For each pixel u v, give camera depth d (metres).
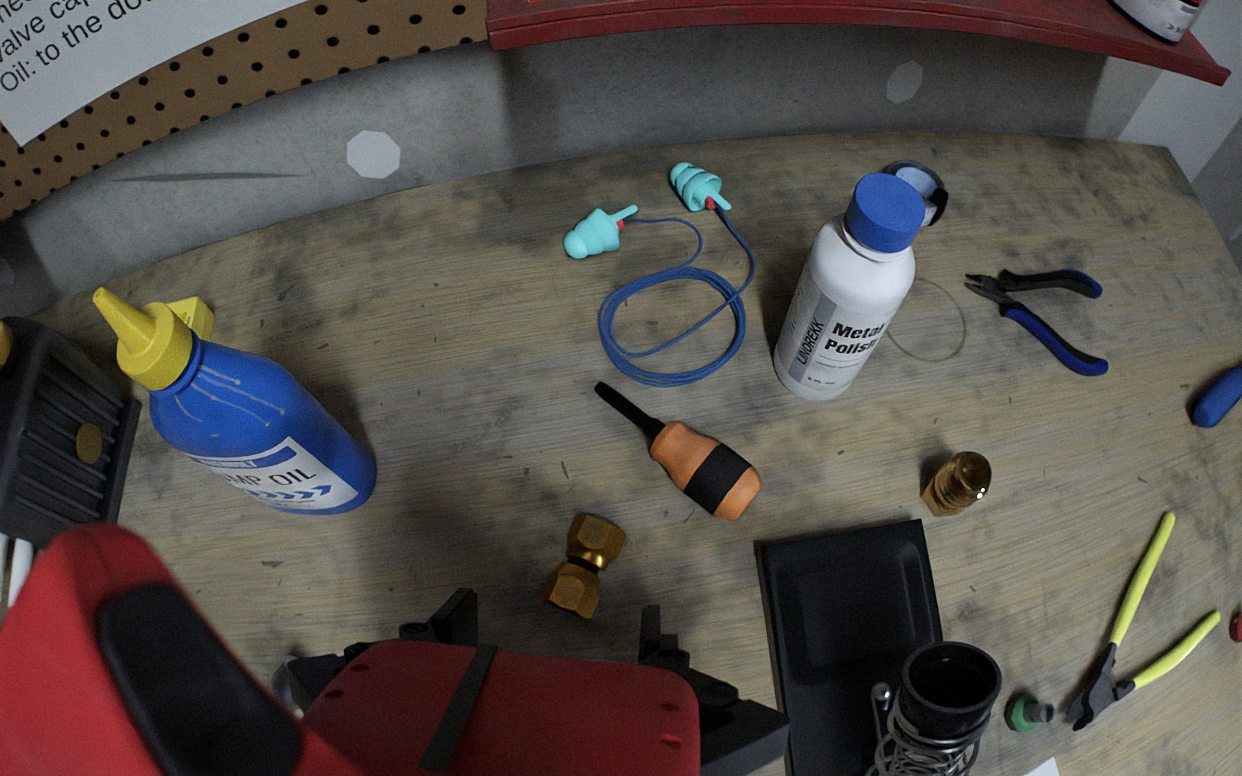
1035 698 0.326
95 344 0.444
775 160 0.492
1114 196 0.492
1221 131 0.500
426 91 0.407
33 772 0.052
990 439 0.404
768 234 0.464
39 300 0.457
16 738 0.053
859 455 0.402
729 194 0.478
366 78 0.383
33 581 0.056
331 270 0.460
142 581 0.068
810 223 0.468
